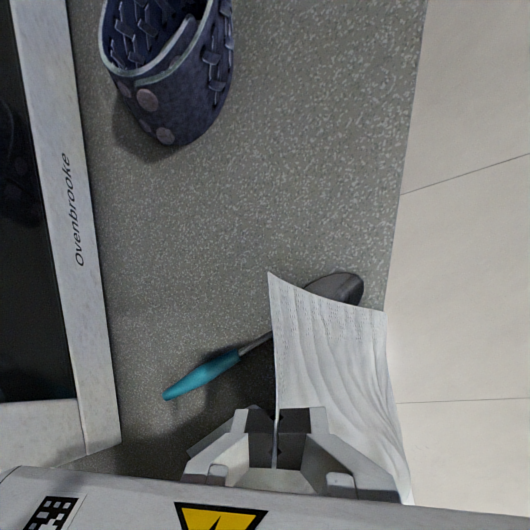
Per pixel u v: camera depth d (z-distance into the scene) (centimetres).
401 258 73.0
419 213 69.2
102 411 20.1
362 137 12.7
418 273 72.4
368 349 13.9
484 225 65.1
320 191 13.8
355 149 12.9
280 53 13.1
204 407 20.1
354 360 13.2
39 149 14.1
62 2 15.0
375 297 14.1
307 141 13.5
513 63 57.1
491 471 77.3
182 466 22.5
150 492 6.2
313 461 7.6
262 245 15.6
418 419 81.3
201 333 18.6
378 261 13.6
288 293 8.9
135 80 13.0
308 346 10.4
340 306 12.0
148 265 18.9
